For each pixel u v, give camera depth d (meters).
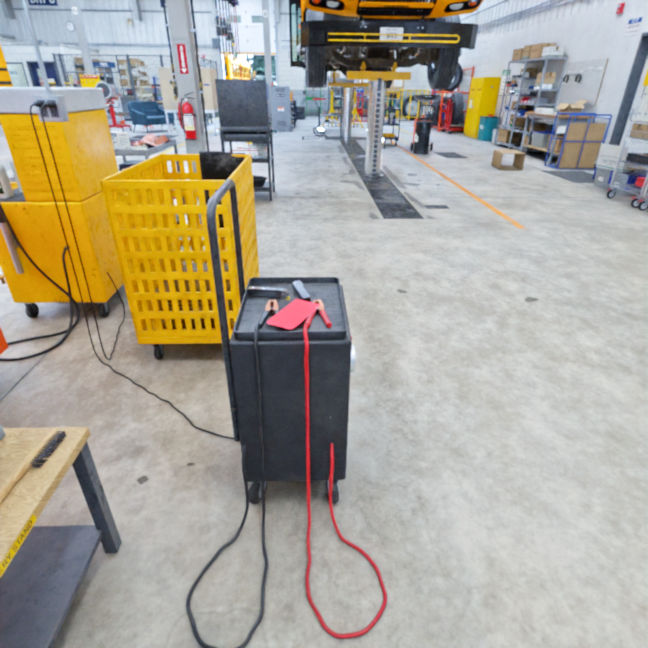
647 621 1.249
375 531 1.494
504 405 2.096
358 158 9.362
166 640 1.194
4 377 2.257
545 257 3.950
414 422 1.983
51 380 2.238
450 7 5.553
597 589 1.328
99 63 17.292
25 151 2.317
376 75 6.757
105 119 2.755
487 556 1.418
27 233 2.518
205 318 2.235
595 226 4.864
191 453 1.803
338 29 5.704
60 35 20.571
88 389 2.175
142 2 20.096
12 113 2.225
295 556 1.412
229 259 2.087
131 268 2.185
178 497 1.610
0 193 2.473
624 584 1.342
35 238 2.534
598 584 1.341
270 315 1.380
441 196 6.142
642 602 1.295
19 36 20.548
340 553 1.422
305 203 5.695
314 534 1.482
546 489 1.658
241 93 5.169
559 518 1.546
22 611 1.145
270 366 1.287
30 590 1.192
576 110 8.518
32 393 2.143
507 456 1.805
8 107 2.206
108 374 2.289
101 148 2.699
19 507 0.983
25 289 2.685
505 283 3.413
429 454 1.811
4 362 2.379
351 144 11.654
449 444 1.863
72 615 1.248
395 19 5.901
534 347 2.570
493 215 5.246
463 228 4.745
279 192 6.273
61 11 20.131
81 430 1.204
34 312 2.812
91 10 20.144
